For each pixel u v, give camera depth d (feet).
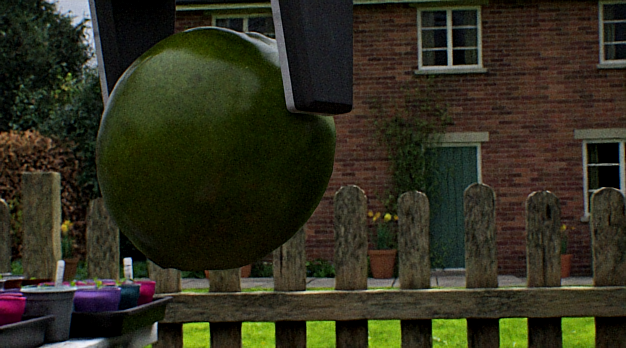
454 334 29.498
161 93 1.073
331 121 1.148
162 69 1.089
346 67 1.106
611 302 8.753
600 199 8.914
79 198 63.077
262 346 26.848
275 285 9.052
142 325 6.993
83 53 96.198
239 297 8.941
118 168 1.097
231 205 1.075
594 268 8.896
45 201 9.202
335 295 8.893
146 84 1.089
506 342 27.711
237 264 1.147
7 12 90.932
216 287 9.086
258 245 1.123
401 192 59.537
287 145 1.081
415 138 59.351
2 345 5.521
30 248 9.195
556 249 8.923
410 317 8.848
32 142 63.938
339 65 1.099
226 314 8.942
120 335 6.518
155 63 1.101
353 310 8.879
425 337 8.962
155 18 1.287
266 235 1.115
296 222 1.136
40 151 63.797
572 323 31.625
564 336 28.678
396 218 56.562
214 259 1.121
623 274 8.879
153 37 1.281
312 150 1.105
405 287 8.988
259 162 1.071
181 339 9.090
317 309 8.897
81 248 62.465
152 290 7.219
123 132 1.090
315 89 1.069
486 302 8.815
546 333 8.902
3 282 6.839
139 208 1.094
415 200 9.011
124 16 1.254
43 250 9.187
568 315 8.770
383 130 59.713
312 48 1.073
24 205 9.212
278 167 1.080
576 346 26.377
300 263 9.046
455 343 27.306
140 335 7.241
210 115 1.058
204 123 1.057
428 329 8.963
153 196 1.078
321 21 1.087
